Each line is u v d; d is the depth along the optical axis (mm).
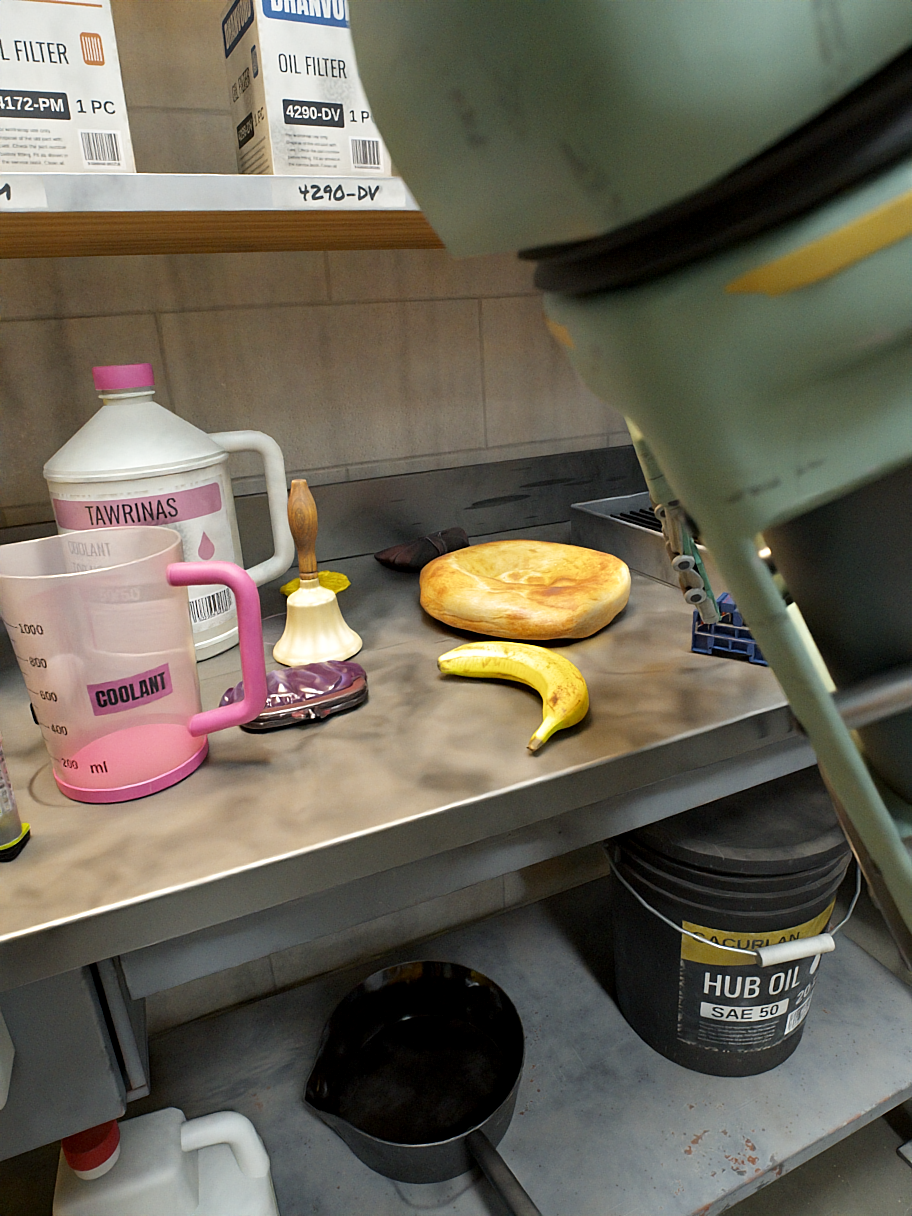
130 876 412
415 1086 954
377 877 496
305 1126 914
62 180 519
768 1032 916
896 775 178
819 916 870
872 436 102
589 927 1201
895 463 105
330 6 582
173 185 547
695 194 85
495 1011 1002
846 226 82
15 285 781
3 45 511
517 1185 741
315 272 897
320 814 458
